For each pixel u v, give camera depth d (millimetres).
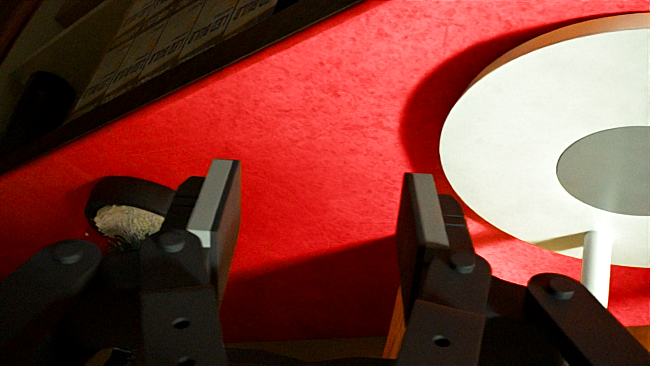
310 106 374
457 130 331
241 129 411
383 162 402
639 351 118
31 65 1158
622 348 118
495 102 307
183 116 416
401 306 430
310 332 702
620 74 273
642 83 274
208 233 143
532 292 131
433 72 325
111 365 484
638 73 270
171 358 101
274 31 352
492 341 135
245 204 494
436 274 133
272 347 752
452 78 326
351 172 420
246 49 364
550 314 125
